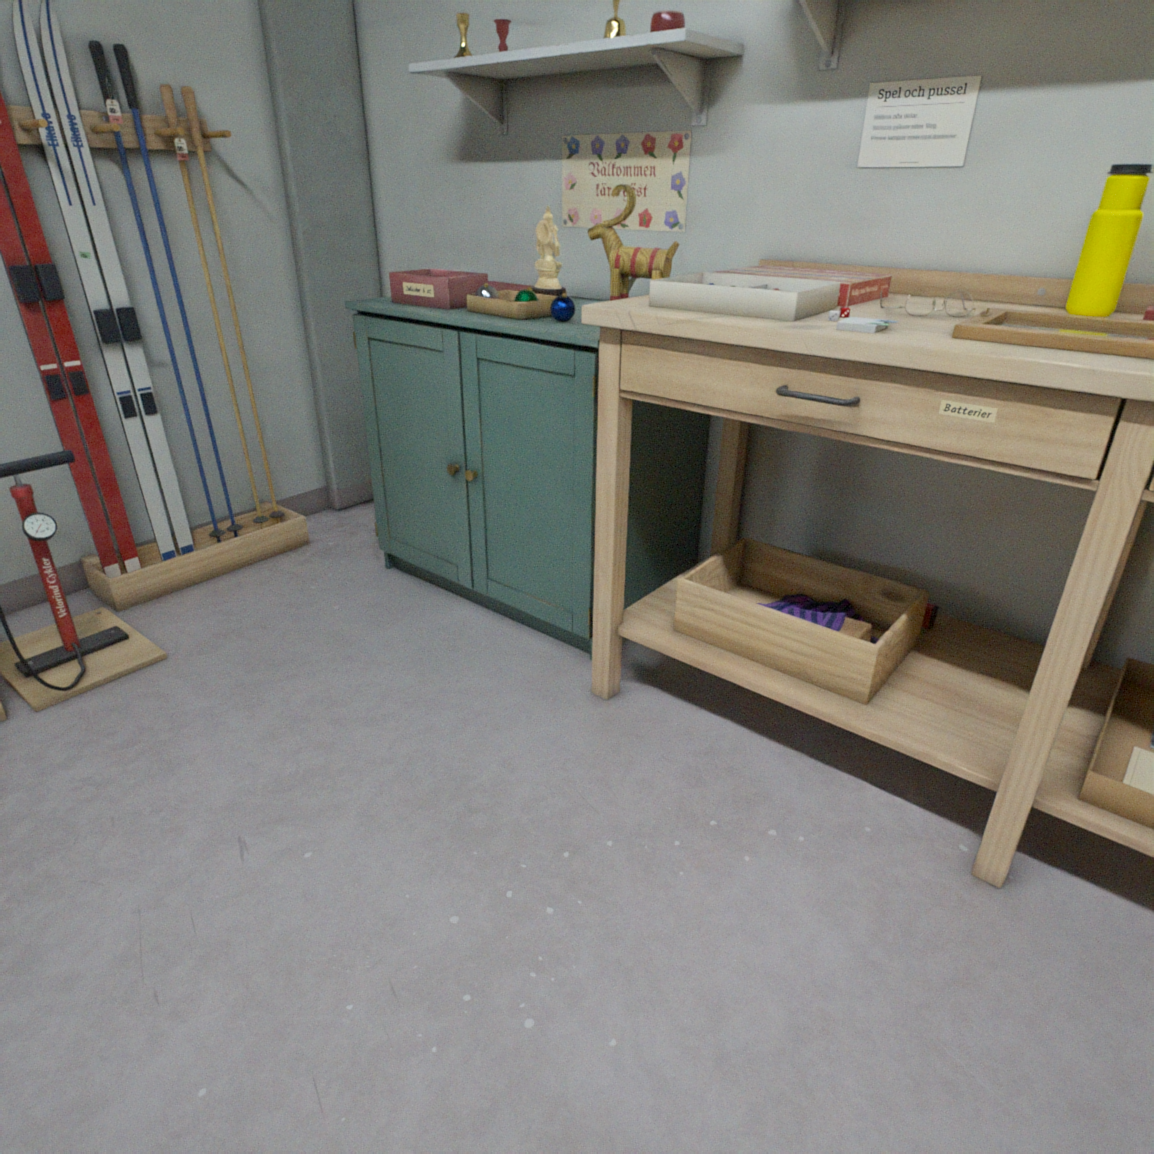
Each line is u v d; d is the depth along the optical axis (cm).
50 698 177.6
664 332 135.3
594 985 116.7
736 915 128.1
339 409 273.4
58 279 193.9
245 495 260.6
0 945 122.0
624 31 172.5
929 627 174.7
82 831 143.6
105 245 202.5
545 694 183.6
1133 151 134.6
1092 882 134.8
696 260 193.4
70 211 195.1
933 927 126.3
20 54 180.4
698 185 186.5
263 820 146.4
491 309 184.7
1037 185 144.7
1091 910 129.6
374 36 235.5
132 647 197.4
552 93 203.2
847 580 173.7
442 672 191.6
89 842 141.2
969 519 172.8
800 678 156.2
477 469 196.9
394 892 131.7
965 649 167.2
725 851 140.5
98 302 204.1
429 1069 105.4
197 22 209.5
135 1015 111.9
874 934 125.1
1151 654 159.0
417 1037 109.3
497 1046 108.3
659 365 140.8
